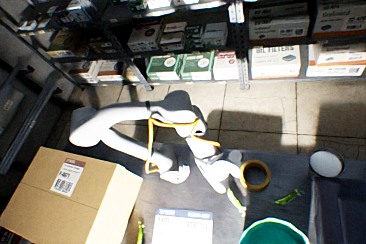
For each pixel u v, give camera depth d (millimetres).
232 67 1837
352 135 1537
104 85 2505
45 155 858
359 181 462
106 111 464
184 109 481
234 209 733
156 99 2282
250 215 710
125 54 1918
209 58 2008
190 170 848
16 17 2155
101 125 471
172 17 2045
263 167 730
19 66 2089
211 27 1624
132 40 1855
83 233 652
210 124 1938
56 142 2446
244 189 754
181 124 505
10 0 2100
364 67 1525
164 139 2015
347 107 1638
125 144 588
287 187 715
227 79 1967
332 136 1578
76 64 2532
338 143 1541
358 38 1317
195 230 740
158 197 837
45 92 2291
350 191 459
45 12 2033
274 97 1867
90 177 741
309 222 652
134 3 1472
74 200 717
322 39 1386
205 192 790
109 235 736
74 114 501
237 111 1915
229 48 1606
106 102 2501
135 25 1951
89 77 2463
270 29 1421
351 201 448
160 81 2221
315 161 607
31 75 2313
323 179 484
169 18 2015
